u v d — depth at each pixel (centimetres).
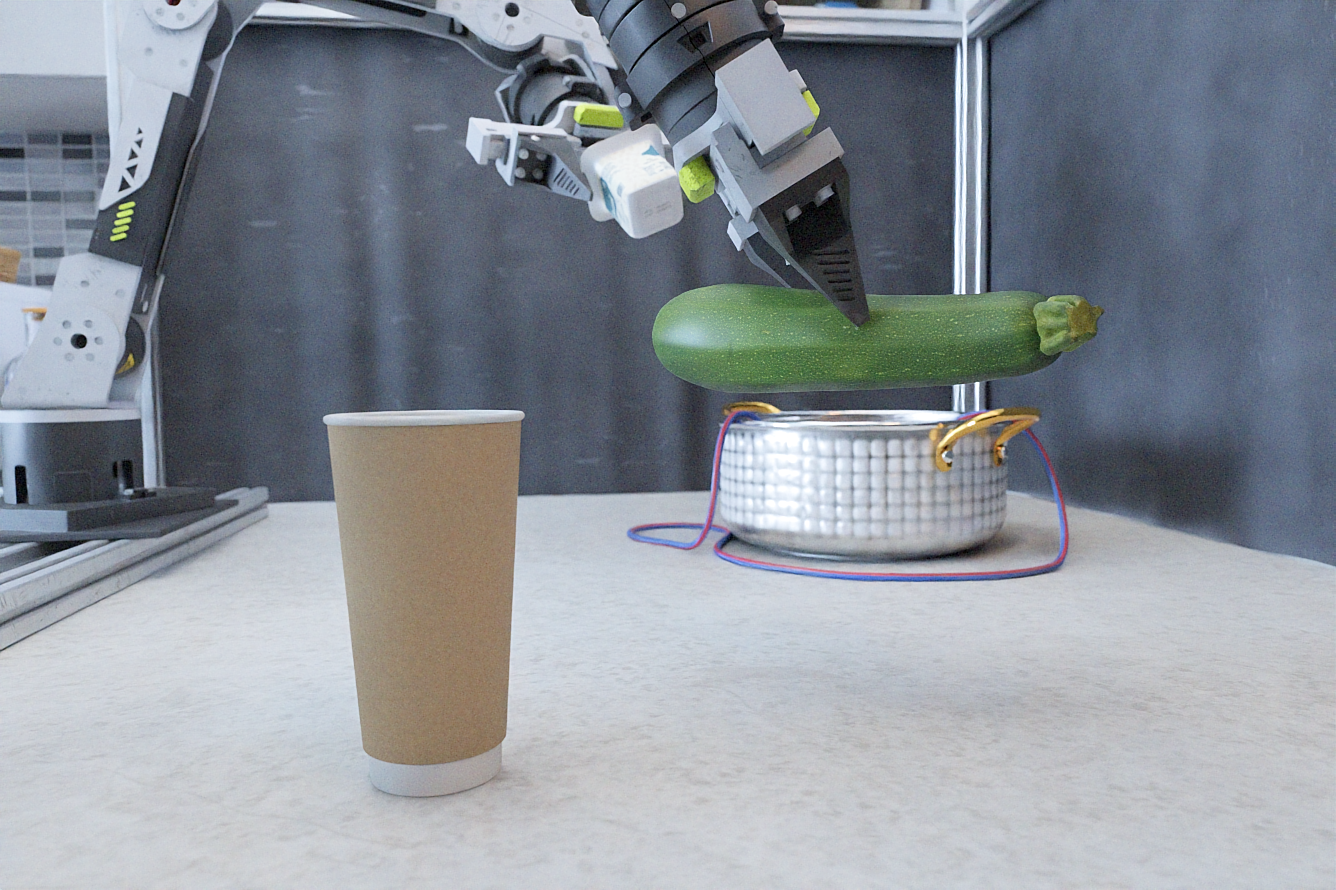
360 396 114.5
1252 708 40.2
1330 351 68.9
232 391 112.7
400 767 32.6
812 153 37.1
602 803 32.0
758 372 43.9
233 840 29.8
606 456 118.6
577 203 116.3
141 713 41.4
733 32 40.1
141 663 48.9
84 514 69.4
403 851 28.9
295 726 39.6
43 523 69.1
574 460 118.3
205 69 77.1
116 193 73.2
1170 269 85.7
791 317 42.7
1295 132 71.6
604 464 118.6
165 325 111.5
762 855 28.4
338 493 32.5
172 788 33.7
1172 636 51.4
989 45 118.9
